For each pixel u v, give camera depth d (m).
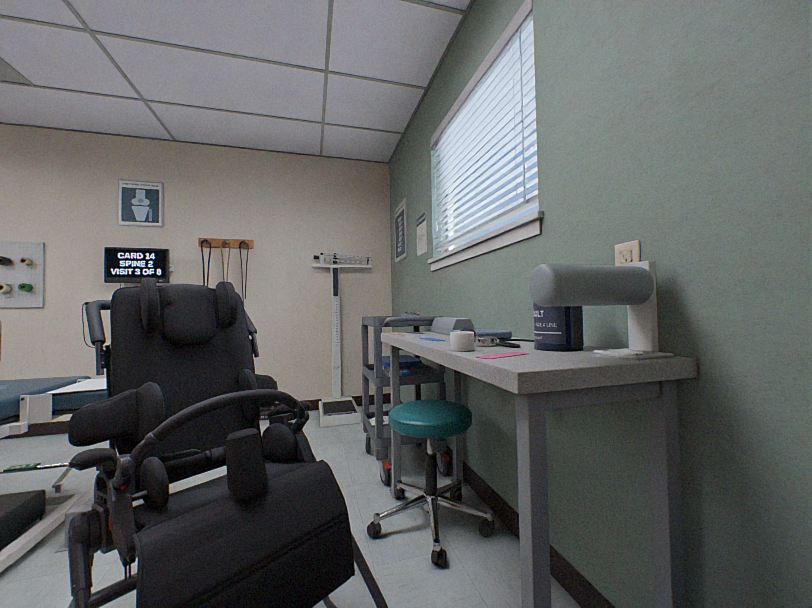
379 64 2.098
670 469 0.730
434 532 1.262
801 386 0.573
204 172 3.031
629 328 0.820
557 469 1.145
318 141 3.028
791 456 0.586
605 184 0.948
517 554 1.275
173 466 0.853
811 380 0.562
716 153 0.689
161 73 2.143
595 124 0.980
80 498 1.596
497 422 1.512
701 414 0.721
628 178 0.880
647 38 0.827
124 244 2.850
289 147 3.128
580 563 1.051
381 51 1.993
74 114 2.559
